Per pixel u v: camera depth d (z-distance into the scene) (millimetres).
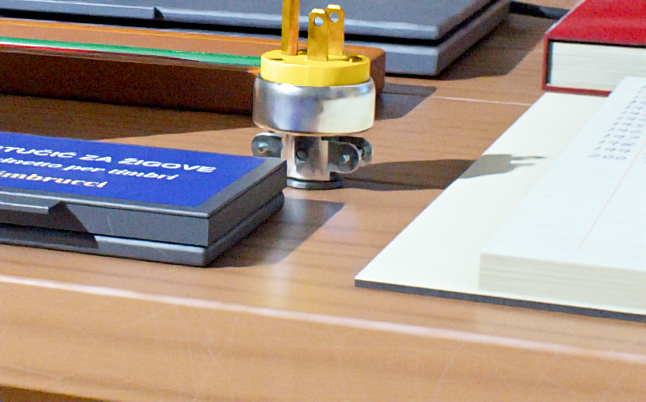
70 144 566
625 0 881
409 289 470
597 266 455
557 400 433
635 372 426
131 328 468
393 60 789
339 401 452
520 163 617
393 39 807
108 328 470
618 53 762
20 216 504
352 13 812
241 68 698
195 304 461
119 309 468
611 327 446
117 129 669
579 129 677
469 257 497
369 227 537
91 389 474
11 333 479
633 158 581
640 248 472
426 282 472
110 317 469
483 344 437
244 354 458
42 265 488
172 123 682
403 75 800
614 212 510
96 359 472
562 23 796
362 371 448
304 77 569
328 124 569
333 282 479
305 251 509
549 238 480
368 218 547
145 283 474
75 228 499
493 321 449
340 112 569
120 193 504
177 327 463
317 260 500
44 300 475
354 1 853
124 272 484
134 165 539
